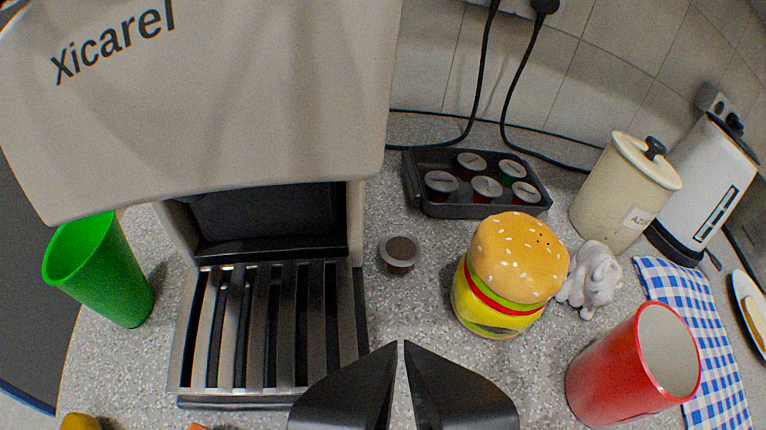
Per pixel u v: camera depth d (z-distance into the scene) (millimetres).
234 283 198
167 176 69
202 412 185
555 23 292
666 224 359
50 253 118
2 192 144
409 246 262
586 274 261
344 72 59
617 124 483
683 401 143
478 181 325
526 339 263
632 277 334
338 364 203
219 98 56
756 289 384
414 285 276
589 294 254
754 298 378
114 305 165
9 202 170
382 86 65
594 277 241
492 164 384
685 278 331
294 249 218
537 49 367
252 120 64
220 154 69
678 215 337
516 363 249
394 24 52
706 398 242
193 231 199
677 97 401
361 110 69
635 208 280
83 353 175
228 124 63
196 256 200
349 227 210
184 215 183
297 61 54
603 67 380
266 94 59
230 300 190
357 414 68
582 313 277
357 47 55
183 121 57
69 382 155
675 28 271
